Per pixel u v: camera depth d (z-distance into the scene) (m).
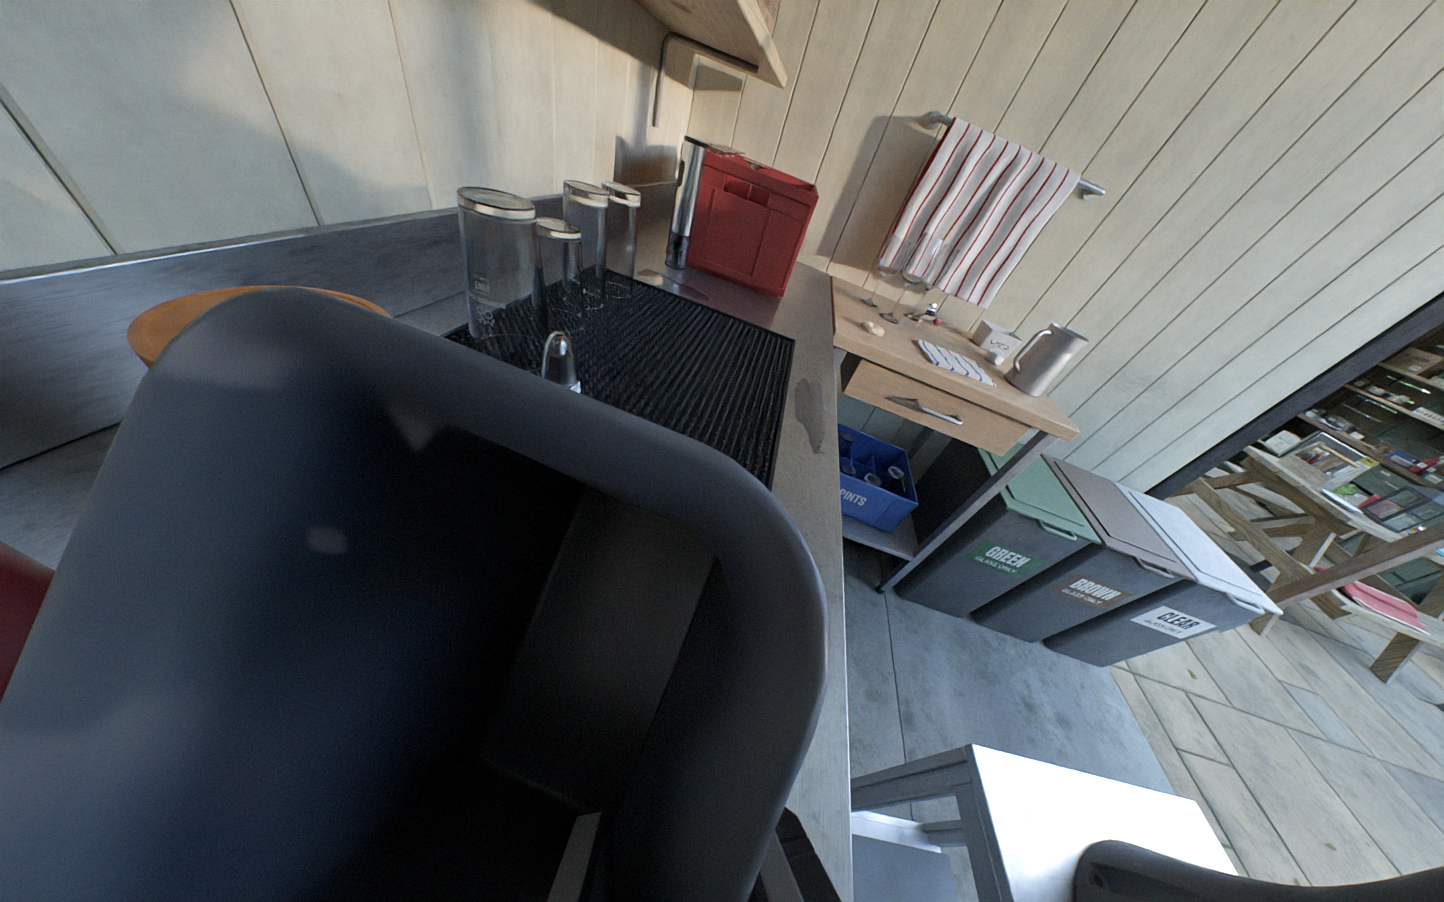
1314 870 1.237
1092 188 0.992
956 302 1.308
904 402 0.991
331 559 0.089
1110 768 1.286
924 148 1.067
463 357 0.058
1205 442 1.442
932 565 1.400
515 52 0.480
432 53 0.386
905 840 0.845
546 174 0.620
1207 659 1.880
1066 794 0.462
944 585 1.441
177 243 0.266
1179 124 0.939
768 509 0.055
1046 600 1.381
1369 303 1.079
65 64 0.202
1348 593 1.874
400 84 0.368
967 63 0.945
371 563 0.099
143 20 0.220
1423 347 3.713
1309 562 2.091
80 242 0.227
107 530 0.063
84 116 0.213
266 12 0.267
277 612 0.083
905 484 1.865
